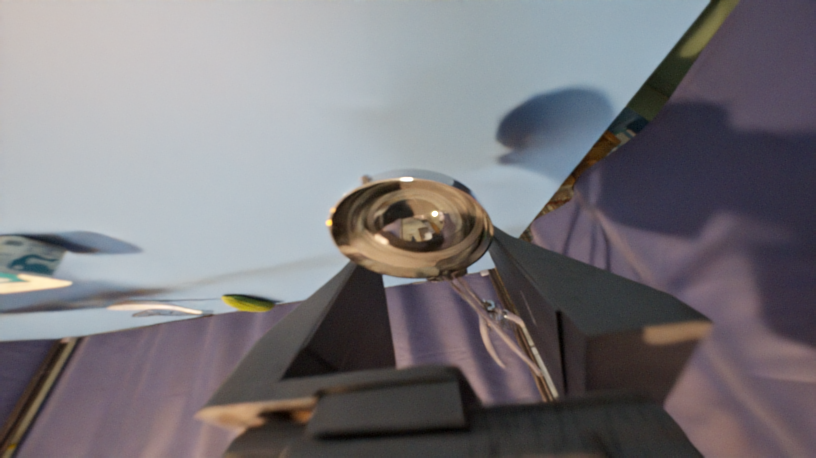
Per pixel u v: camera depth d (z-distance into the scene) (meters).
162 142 0.146
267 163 0.175
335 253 0.372
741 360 0.161
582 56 0.135
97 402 0.619
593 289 0.052
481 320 0.149
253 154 0.165
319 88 0.130
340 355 0.072
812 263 0.132
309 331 0.065
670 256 0.190
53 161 0.148
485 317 0.124
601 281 0.053
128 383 0.638
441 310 0.656
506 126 0.176
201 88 0.121
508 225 0.369
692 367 0.214
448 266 0.101
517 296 0.085
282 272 0.422
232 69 0.115
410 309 0.657
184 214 0.219
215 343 0.649
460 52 0.123
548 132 0.188
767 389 0.152
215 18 0.097
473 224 0.101
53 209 0.187
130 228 0.227
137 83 0.115
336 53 0.115
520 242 0.079
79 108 0.121
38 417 0.610
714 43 0.136
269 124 0.146
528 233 1.339
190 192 0.192
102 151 0.146
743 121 0.138
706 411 0.207
